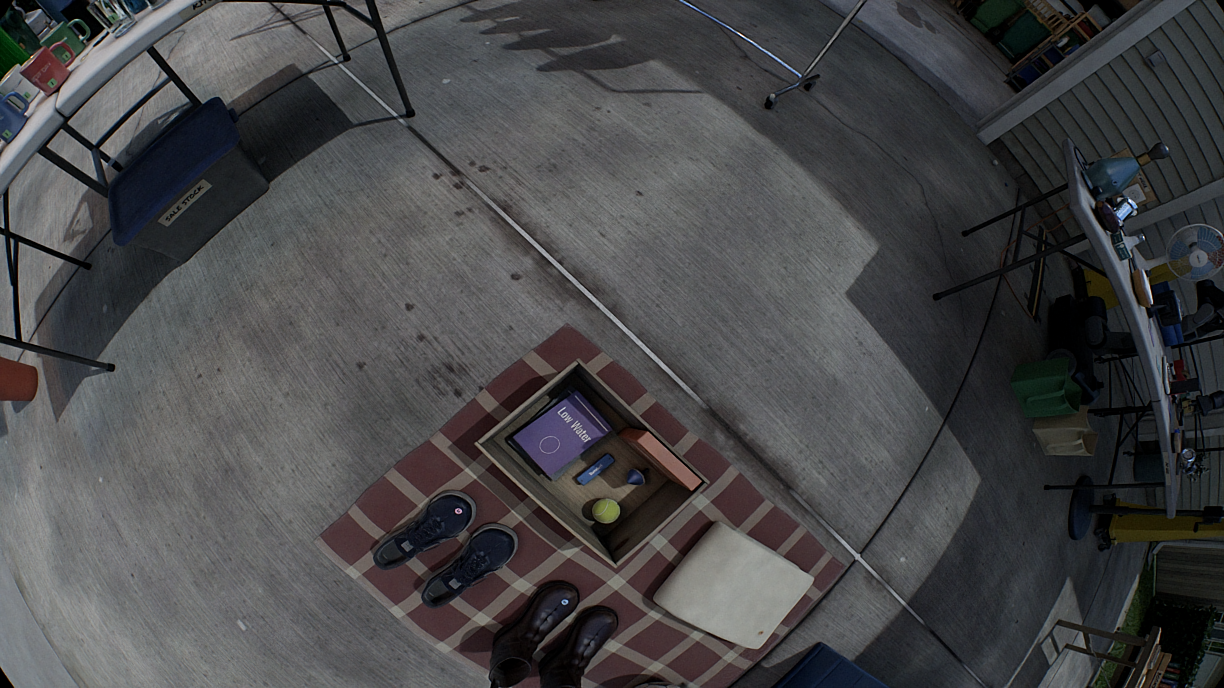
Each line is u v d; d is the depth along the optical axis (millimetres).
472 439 883
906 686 887
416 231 982
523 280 1003
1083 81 940
